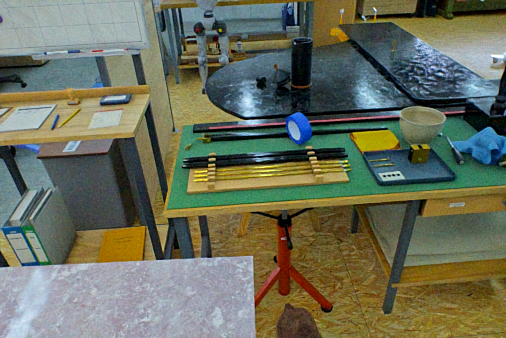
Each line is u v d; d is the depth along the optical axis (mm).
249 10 6179
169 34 3968
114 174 1999
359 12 6576
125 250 1835
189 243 1297
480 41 5238
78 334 871
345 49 2548
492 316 1698
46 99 1571
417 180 1235
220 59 3765
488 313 1712
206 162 1337
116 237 1913
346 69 2217
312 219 2139
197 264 1037
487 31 5653
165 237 1927
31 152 3087
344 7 4686
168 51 5369
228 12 6172
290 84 2040
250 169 1330
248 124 1604
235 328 870
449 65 2138
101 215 2138
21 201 1714
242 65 2345
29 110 1470
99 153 1899
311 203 1199
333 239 2137
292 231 2203
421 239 1610
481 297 1783
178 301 938
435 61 2202
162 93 2882
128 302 940
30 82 4491
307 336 1303
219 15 6188
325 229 2207
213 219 2315
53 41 1447
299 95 1919
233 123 1615
